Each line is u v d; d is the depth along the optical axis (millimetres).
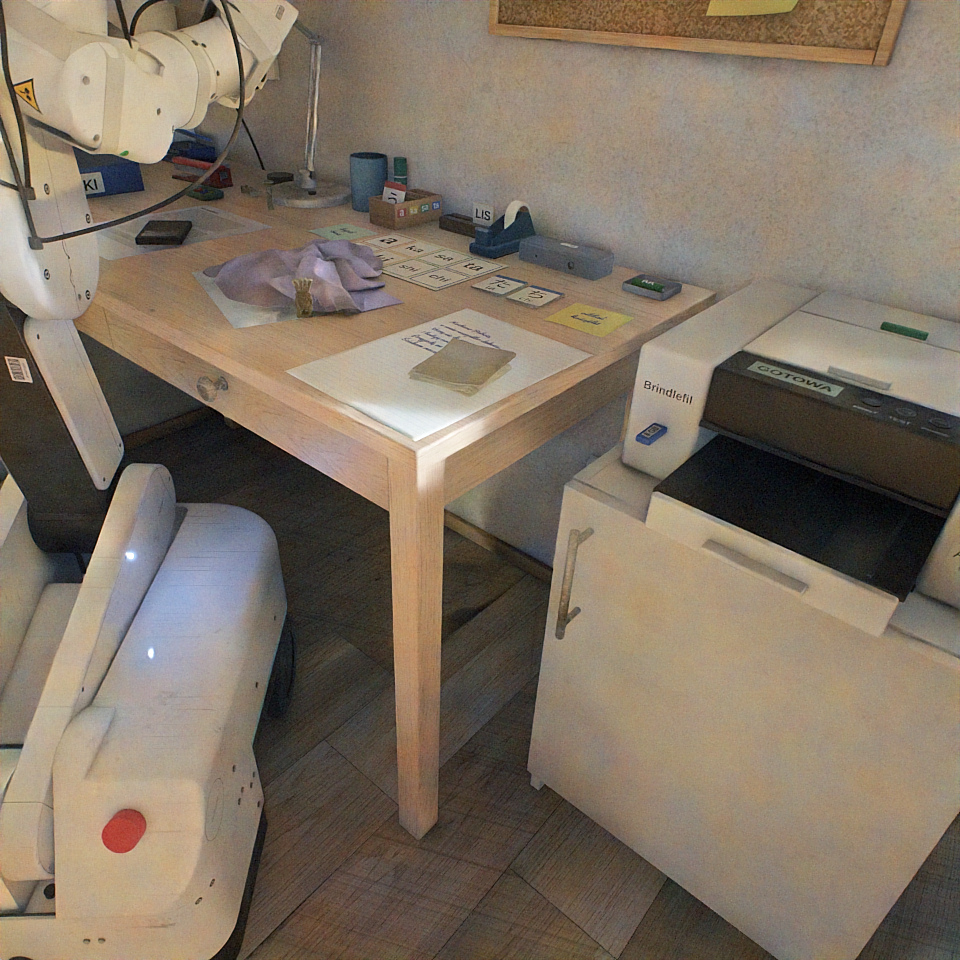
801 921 890
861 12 854
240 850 927
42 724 806
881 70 873
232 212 1351
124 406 1971
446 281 1071
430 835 1128
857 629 682
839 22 872
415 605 846
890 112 884
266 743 1252
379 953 988
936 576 689
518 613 1545
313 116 1397
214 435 2103
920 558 673
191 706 856
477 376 768
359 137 1471
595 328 944
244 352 835
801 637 725
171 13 1687
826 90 917
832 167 947
